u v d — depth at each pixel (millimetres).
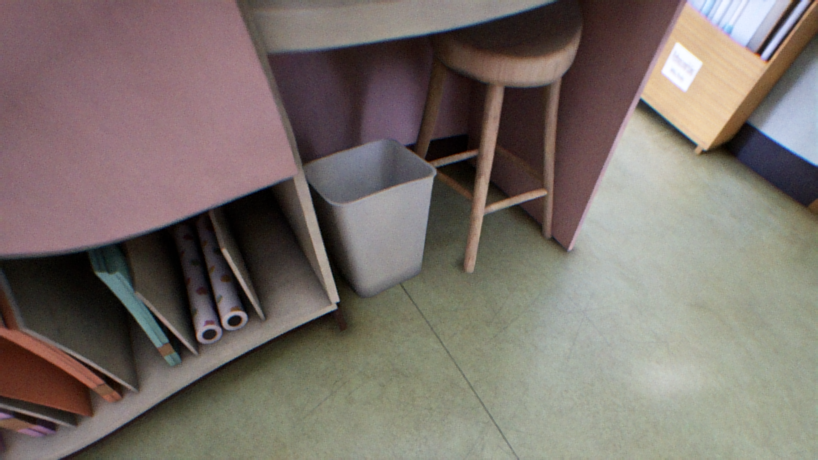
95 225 315
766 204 1126
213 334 620
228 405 703
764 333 898
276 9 289
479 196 664
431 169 567
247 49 274
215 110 289
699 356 833
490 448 711
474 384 751
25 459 540
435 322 793
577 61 566
